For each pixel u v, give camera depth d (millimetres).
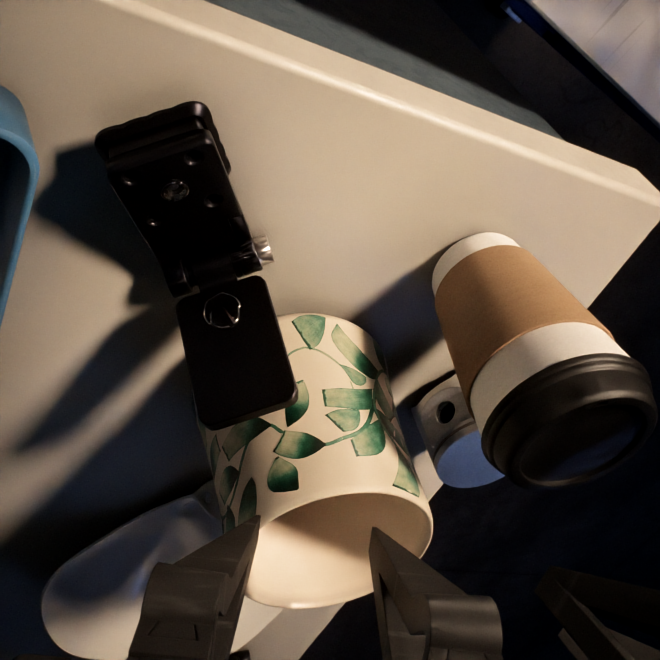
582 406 251
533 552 2555
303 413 294
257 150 284
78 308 315
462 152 305
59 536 416
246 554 241
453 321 309
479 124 309
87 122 262
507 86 435
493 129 312
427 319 365
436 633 195
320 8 383
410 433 423
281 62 264
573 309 283
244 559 237
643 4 352
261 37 270
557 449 272
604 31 357
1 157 259
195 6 264
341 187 303
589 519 2485
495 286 298
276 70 265
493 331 284
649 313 1845
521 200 328
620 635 270
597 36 358
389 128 290
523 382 260
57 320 317
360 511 347
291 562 332
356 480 272
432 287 344
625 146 1486
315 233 316
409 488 284
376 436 294
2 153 258
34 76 248
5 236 249
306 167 294
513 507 2326
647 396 259
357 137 290
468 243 328
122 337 331
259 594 308
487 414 273
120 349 335
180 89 262
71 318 318
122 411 361
